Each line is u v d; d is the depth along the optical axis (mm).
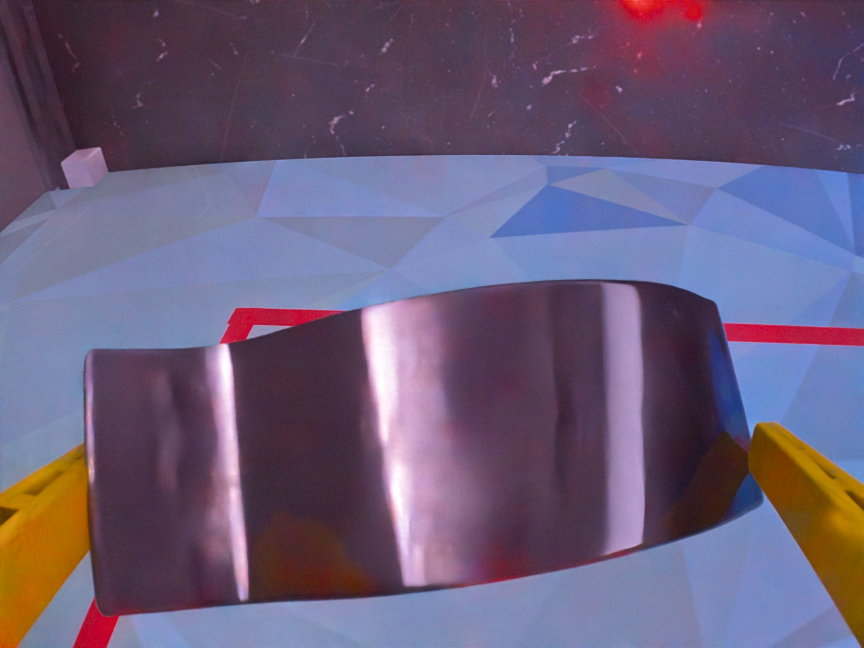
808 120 544
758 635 235
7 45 548
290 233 525
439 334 84
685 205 523
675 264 453
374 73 581
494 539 76
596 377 85
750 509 95
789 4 476
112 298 470
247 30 562
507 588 267
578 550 77
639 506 80
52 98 611
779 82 526
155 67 594
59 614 258
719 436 93
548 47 544
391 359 84
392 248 494
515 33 539
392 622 258
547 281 88
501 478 79
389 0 532
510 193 554
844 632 228
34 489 74
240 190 602
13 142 784
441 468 79
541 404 82
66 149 653
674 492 83
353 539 79
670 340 93
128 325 439
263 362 91
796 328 388
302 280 468
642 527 80
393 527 78
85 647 245
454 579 75
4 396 385
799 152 568
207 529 85
